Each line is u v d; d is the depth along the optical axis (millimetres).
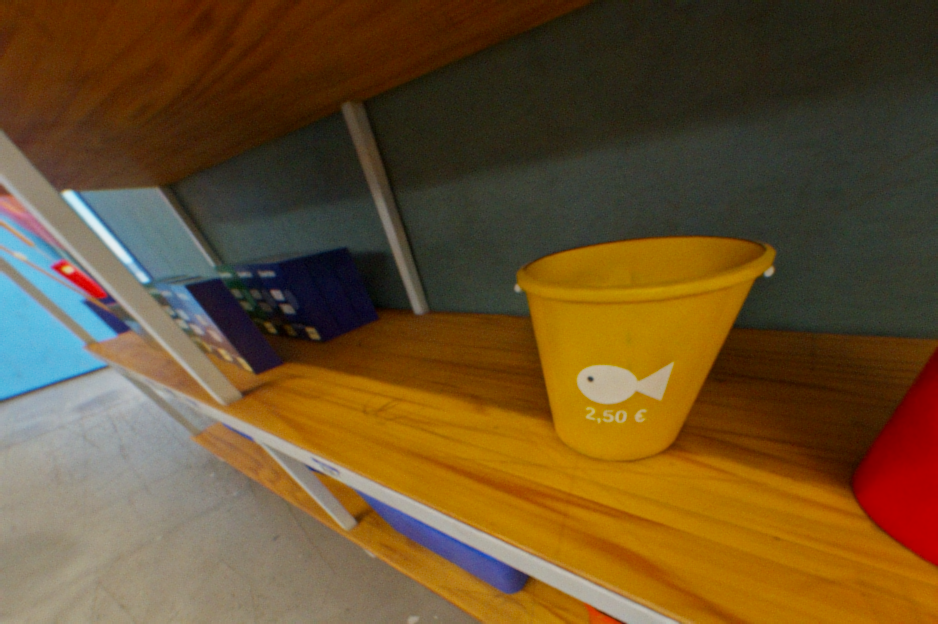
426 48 327
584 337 169
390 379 414
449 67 379
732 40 270
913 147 261
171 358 619
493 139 405
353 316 606
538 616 467
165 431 1352
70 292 2023
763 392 289
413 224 546
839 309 348
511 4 274
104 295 1379
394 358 471
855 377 290
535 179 411
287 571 725
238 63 299
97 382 2000
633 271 250
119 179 687
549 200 419
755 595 157
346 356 503
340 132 502
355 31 277
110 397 1759
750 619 150
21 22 208
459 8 268
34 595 761
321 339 570
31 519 993
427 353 470
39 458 1303
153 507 965
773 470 217
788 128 285
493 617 474
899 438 161
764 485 209
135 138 453
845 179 288
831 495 196
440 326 565
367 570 701
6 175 254
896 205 284
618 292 141
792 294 359
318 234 681
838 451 223
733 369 327
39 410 1738
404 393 377
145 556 814
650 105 318
